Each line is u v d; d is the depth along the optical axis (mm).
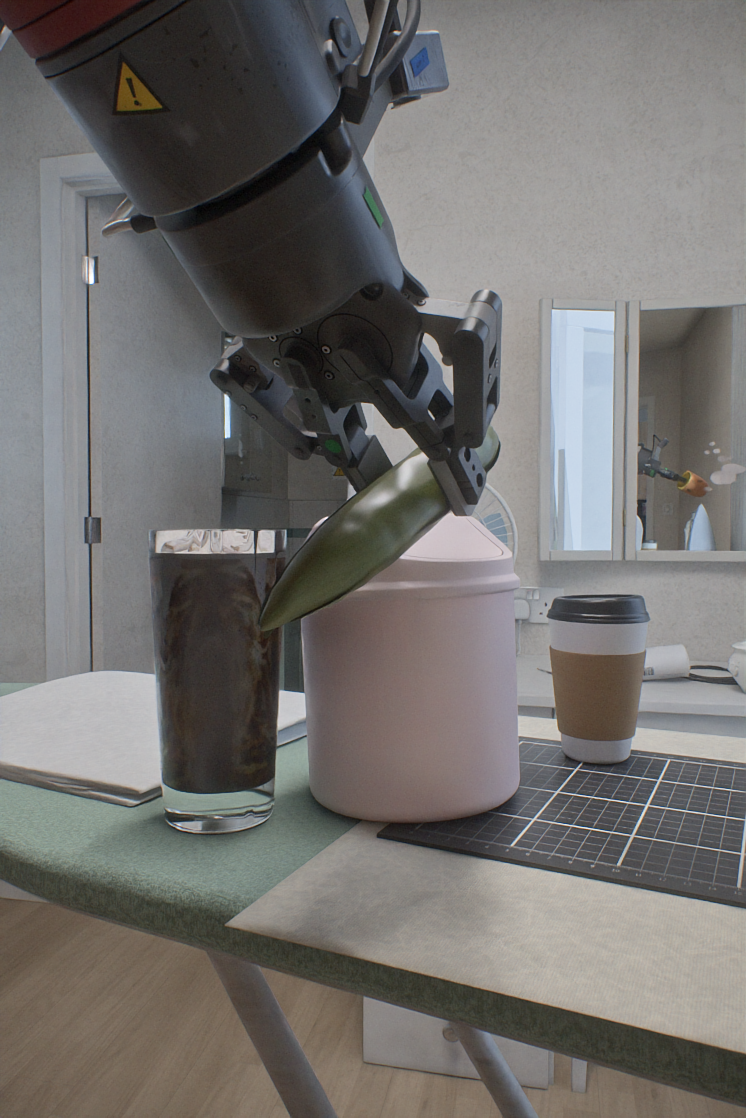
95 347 2326
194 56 225
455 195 1984
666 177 1877
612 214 1906
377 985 310
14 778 501
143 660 2568
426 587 410
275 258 268
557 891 349
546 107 1930
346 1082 1552
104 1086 1539
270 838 410
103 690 673
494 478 1987
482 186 1969
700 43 1851
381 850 393
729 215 1850
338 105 280
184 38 222
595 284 1919
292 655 3271
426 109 1992
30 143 2231
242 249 266
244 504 3769
